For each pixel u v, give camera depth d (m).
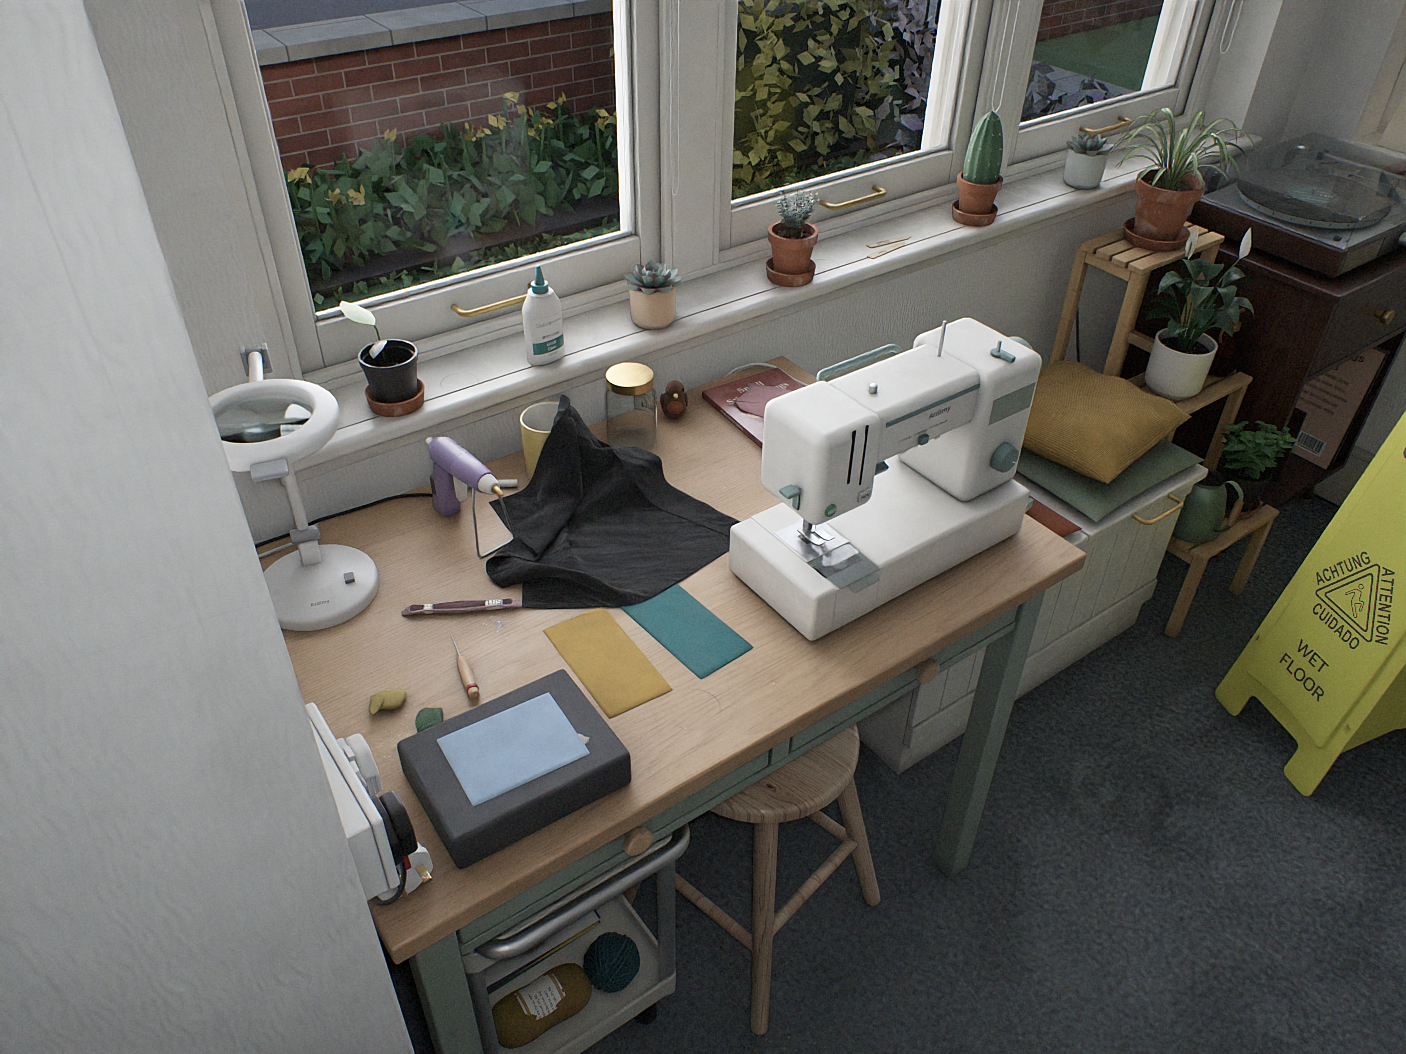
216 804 0.647
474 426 1.616
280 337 1.471
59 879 0.607
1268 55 2.374
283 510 1.497
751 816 1.479
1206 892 1.896
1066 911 1.863
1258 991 1.755
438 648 1.302
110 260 0.457
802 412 1.219
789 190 1.926
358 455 1.507
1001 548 1.467
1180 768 2.110
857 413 1.219
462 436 1.613
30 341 0.455
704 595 1.384
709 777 1.173
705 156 1.737
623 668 1.278
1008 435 1.382
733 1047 1.671
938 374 1.297
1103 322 2.547
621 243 1.753
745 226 1.891
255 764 0.649
